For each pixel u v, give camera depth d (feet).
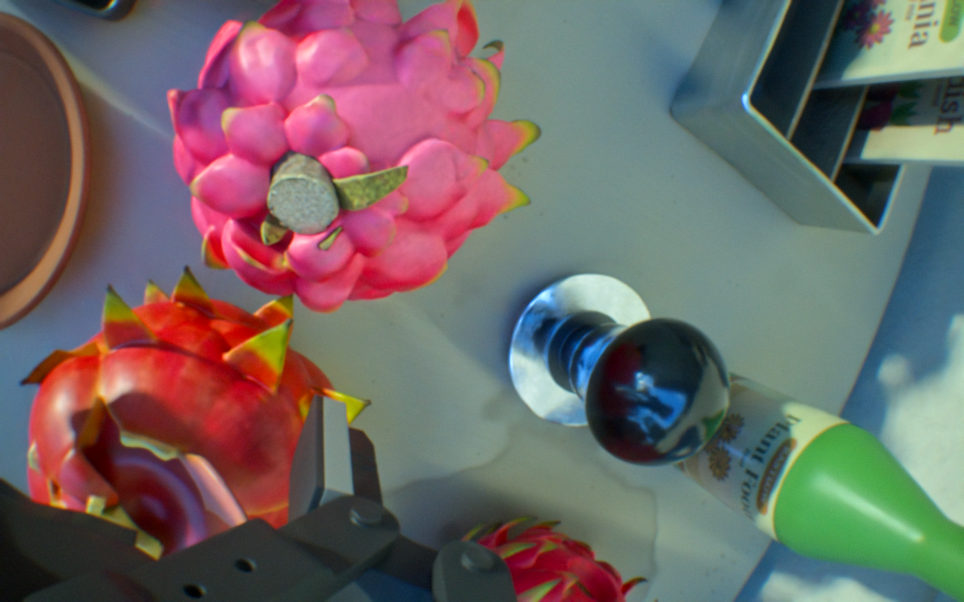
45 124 0.661
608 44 0.869
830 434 0.679
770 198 0.958
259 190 0.486
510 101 0.841
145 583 0.193
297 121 0.467
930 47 0.651
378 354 0.833
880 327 1.158
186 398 0.450
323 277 0.503
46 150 0.665
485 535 0.852
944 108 0.715
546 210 0.871
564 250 0.884
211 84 0.520
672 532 0.998
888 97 0.834
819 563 1.020
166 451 0.417
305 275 0.500
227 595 0.208
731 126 0.805
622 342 0.659
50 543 0.203
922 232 1.142
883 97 0.845
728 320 0.973
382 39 0.525
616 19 0.868
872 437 0.662
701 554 1.024
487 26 0.822
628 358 0.640
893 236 1.070
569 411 0.871
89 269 0.721
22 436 0.709
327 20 0.510
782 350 1.013
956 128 0.682
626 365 0.637
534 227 0.869
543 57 0.846
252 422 0.470
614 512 0.959
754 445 0.753
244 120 0.466
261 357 0.486
